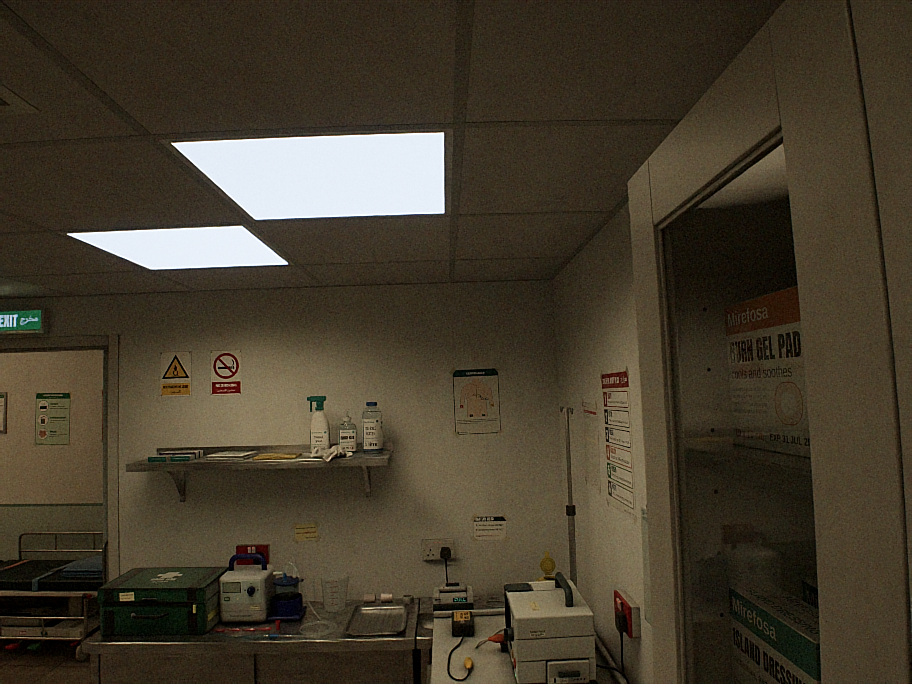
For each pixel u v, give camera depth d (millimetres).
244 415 2742
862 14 275
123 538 2681
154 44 824
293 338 2778
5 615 4129
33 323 2715
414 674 2331
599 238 1959
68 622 4107
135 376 2748
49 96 946
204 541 2688
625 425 1735
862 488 291
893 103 260
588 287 2132
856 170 288
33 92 929
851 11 283
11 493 4620
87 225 1671
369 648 2227
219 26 793
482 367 2782
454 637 2021
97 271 2275
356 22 802
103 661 2235
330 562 2691
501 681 1693
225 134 1129
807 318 336
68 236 1769
